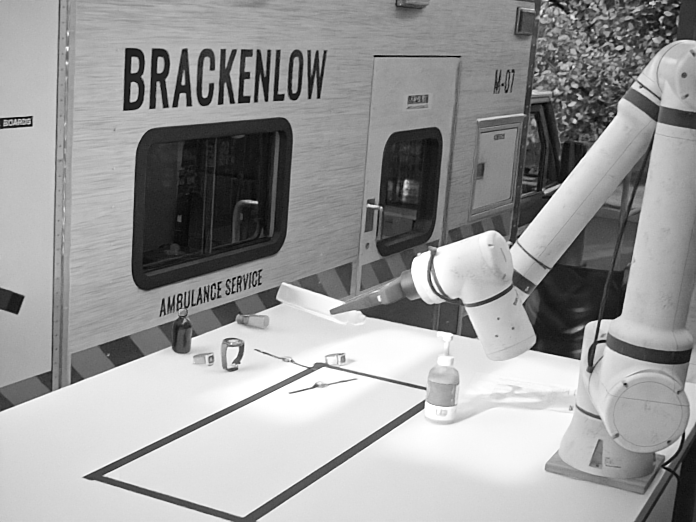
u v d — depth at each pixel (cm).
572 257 823.3
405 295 215.6
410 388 277.9
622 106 214.0
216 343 302.4
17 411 242.9
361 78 440.0
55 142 295.9
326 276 441.8
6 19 273.5
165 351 292.2
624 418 206.0
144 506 202.3
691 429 263.7
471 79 537.7
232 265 380.2
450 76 515.0
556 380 292.8
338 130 430.7
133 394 258.9
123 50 313.7
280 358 292.5
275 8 377.9
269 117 386.1
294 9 388.5
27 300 296.6
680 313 205.0
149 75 325.6
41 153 292.0
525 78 603.3
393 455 234.8
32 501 200.7
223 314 381.3
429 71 493.9
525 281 219.9
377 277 482.2
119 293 330.4
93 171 311.3
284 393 267.4
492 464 233.9
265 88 380.7
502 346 208.9
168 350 293.3
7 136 280.5
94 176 312.0
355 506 209.1
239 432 240.9
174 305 355.6
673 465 246.1
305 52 399.7
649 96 210.6
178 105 340.1
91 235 315.1
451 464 232.3
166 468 219.5
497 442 246.4
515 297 209.2
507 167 601.4
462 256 206.8
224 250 379.5
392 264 493.4
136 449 227.6
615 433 206.7
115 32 309.5
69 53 294.2
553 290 424.9
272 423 247.6
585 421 230.3
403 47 467.8
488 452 240.3
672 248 201.6
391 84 463.3
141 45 320.2
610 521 210.6
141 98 324.1
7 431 231.5
